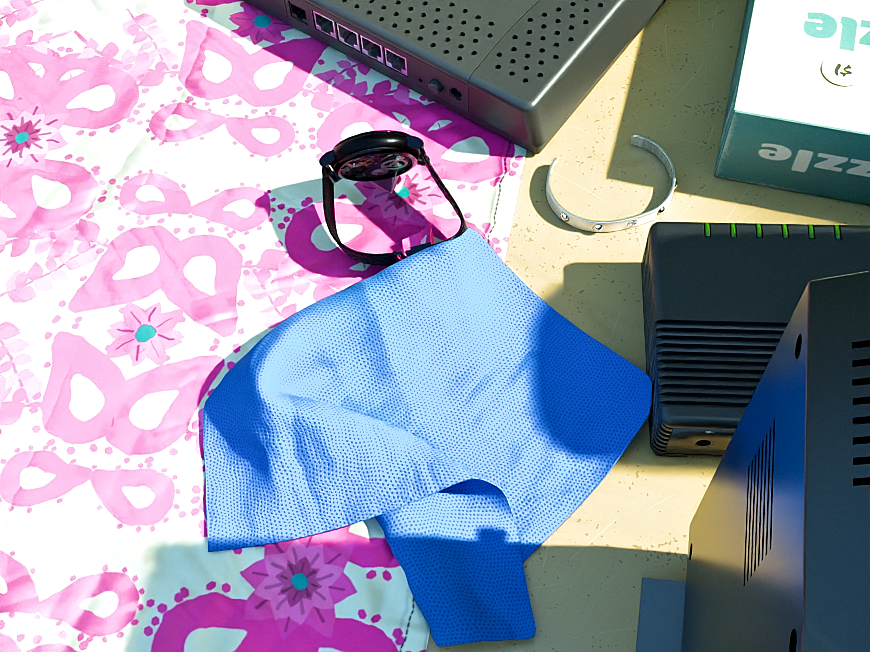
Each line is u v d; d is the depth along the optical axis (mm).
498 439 483
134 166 565
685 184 551
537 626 444
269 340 482
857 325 266
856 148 509
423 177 556
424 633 443
